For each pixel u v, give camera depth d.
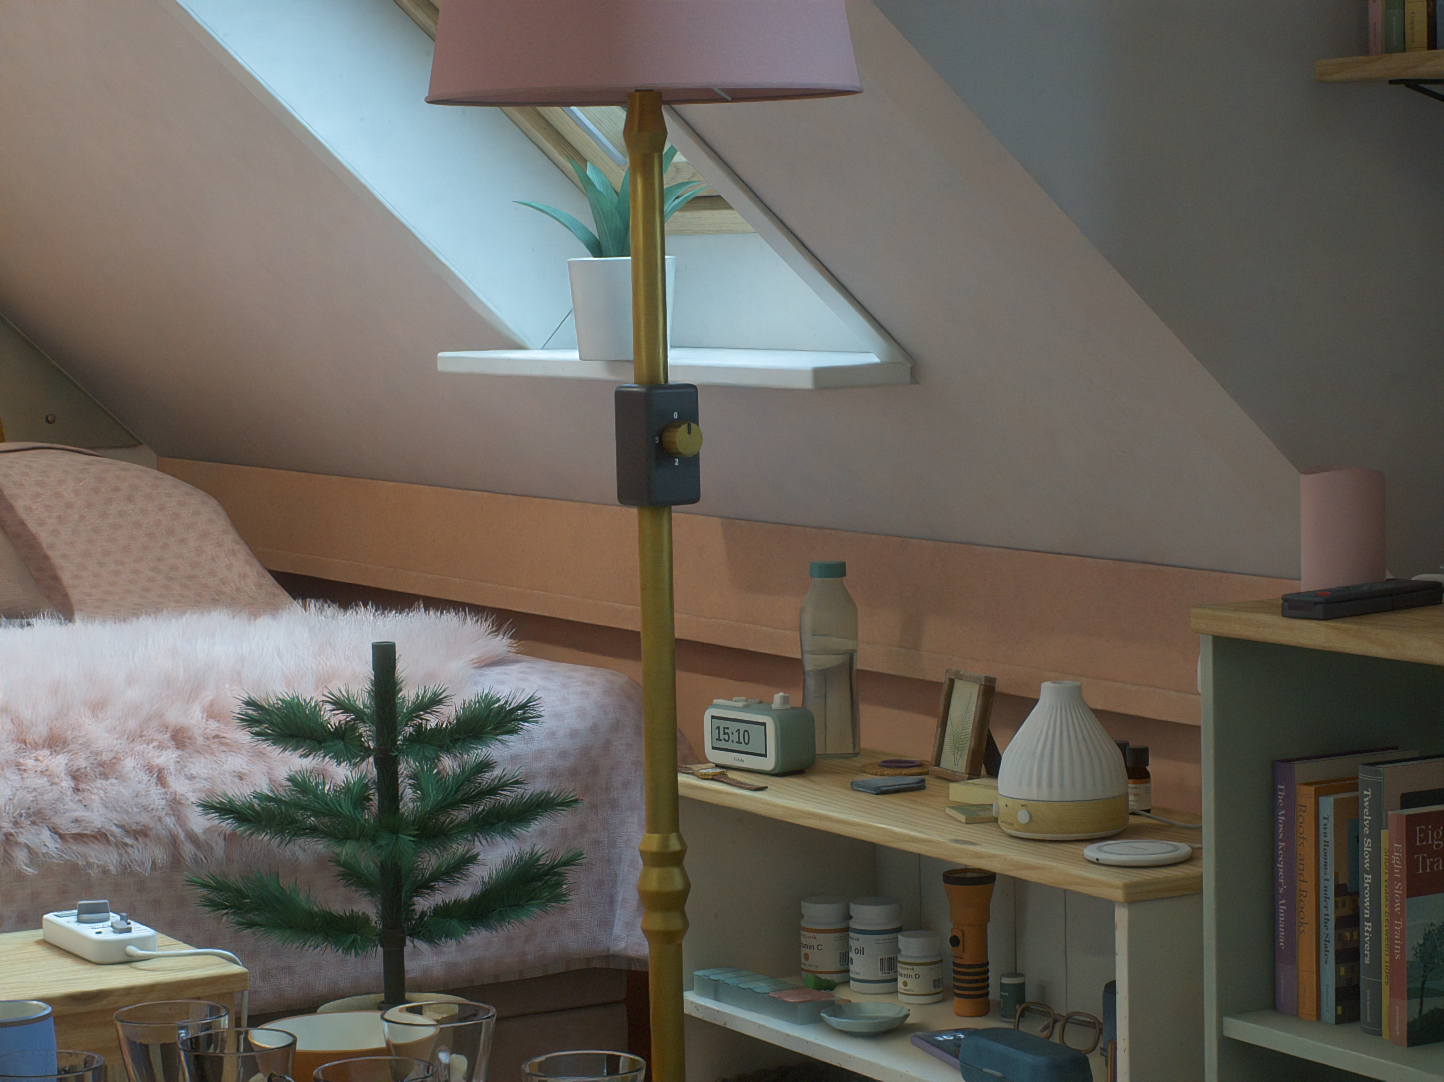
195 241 5.006
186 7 4.209
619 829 4.339
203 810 3.867
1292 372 3.383
